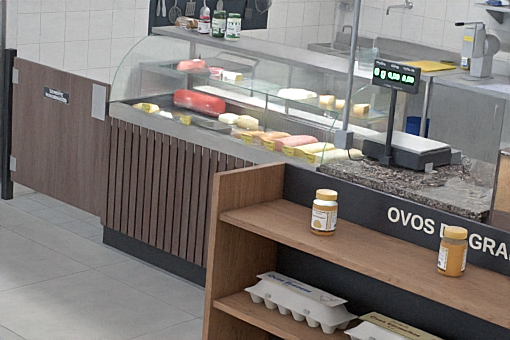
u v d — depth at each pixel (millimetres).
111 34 7879
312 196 3010
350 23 9478
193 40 6491
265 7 8934
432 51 8930
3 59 7282
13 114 7334
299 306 2865
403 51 9121
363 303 2938
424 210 2765
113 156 6612
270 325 2847
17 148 7354
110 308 5872
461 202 5043
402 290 2845
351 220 2928
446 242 2579
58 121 7013
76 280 6213
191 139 6141
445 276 2587
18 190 7618
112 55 7929
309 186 3012
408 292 2833
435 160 5559
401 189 5172
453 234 2564
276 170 3043
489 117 7935
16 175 7403
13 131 7360
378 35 9296
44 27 7455
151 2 8067
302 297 2864
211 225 2932
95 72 7855
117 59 7971
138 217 6530
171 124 6236
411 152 5487
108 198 6697
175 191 6298
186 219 6249
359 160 5621
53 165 7110
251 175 2974
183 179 6230
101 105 6700
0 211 7264
